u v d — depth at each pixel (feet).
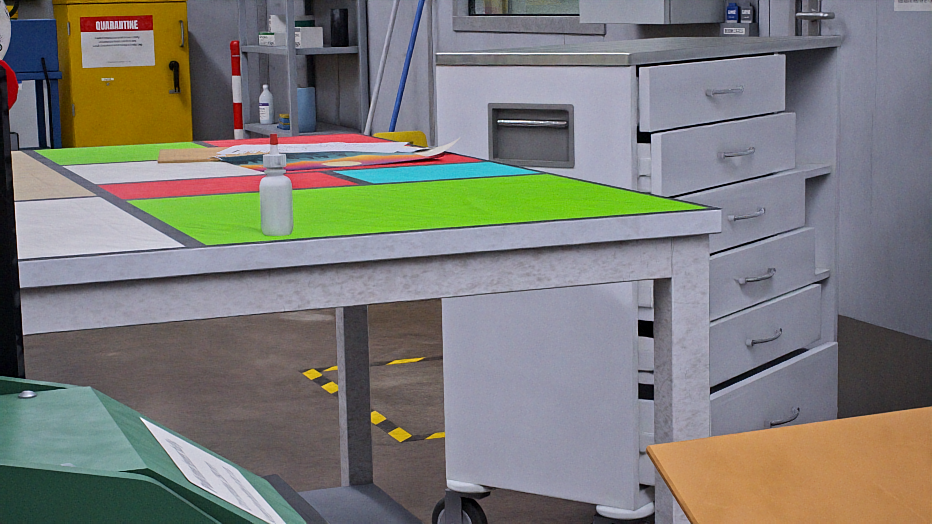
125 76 28.168
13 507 1.760
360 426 10.165
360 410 10.151
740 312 10.632
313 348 18.119
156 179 7.674
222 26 30.303
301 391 16.129
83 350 18.292
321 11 27.276
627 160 10.014
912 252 13.096
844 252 13.956
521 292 10.563
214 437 14.489
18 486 1.759
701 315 6.244
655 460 1.695
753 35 14.968
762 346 10.853
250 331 19.139
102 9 27.889
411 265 5.807
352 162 8.203
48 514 1.774
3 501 1.756
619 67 9.959
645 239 6.119
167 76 28.416
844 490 1.707
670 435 6.289
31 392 2.180
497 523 11.939
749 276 10.730
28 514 1.766
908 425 1.808
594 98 10.082
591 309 10.295
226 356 17.810
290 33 24.718
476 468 10.945
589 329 10.322
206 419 15.124
